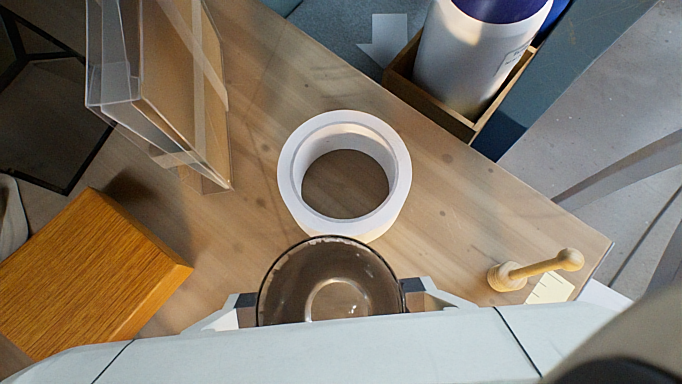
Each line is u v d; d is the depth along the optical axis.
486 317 0.139
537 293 0.313
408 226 0.333
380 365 0.119
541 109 0.344
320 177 0.348
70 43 0.399
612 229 1.220
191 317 0.317
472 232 0.329
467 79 0.488
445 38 0.448
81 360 0.137
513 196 0.337
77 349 0.144
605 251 0.322
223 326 0.173
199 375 0.123
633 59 1.390
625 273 1.182
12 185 0.354
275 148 0.358
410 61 0.603
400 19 0.815
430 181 0.344
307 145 0.316
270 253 0.330
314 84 0.377
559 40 0.282
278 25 0.398
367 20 0.818
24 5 0.412
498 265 0.303
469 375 0.113
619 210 1.237
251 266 0.327
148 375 0.125
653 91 1.351
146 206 0.346
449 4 0.419
